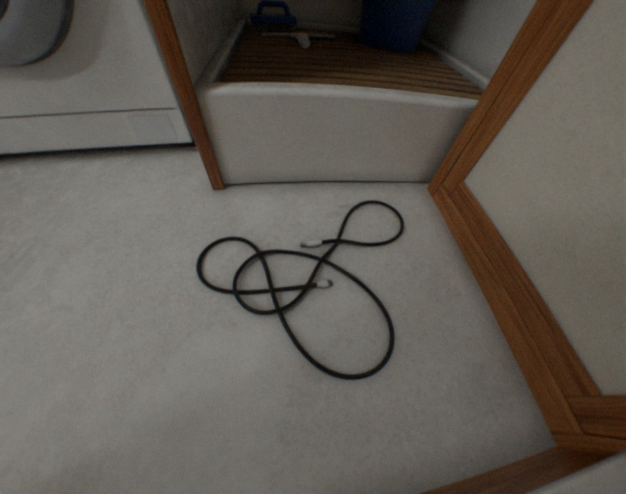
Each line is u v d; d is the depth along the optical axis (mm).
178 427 257
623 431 206
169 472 231
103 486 216
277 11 742
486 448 269
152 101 458
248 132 410
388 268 424
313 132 429
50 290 335
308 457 254
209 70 389
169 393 277
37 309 315
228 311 351
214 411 272
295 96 367
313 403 289
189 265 390
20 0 268
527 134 308
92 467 223
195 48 341
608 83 211
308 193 520
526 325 325
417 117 423
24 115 426
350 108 396
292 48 582
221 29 494
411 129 445
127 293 348
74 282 348
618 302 217
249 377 300
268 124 403
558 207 276
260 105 371
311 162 489
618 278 217
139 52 381
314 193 522
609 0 198
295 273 401
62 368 276
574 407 254
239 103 363
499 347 351
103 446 236
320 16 770
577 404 251
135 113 473
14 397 249
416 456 261
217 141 415
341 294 386
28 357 277
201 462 240
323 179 534
